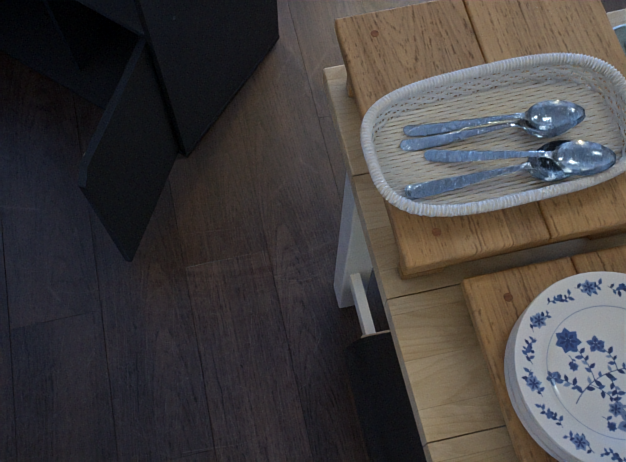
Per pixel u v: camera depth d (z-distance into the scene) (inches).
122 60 72.96
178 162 69.99
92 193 52.62
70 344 63.12
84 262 65.98
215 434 60.39
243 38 67.51
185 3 55.46
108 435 60.29
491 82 31.66
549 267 30.85
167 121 63.75
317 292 65.18
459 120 30.73
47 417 60.79
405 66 32.50
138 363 62.56
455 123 30.70
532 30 33.29
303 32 75.95
